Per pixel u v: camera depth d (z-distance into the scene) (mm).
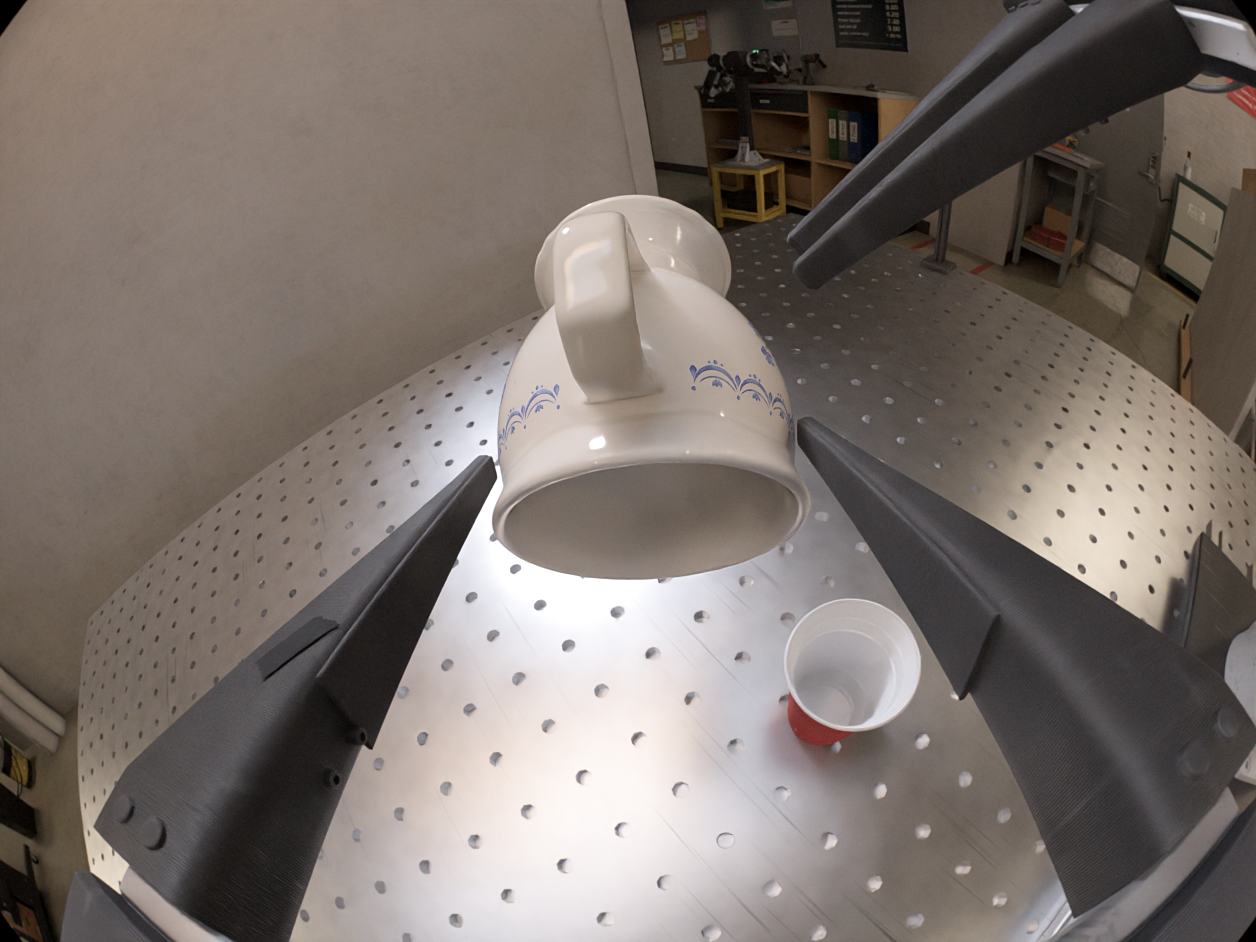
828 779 271
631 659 365
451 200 1212
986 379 522
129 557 1068
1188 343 1401
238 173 795
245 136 744
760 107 2592
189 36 421
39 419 632
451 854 264
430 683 370
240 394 1140
